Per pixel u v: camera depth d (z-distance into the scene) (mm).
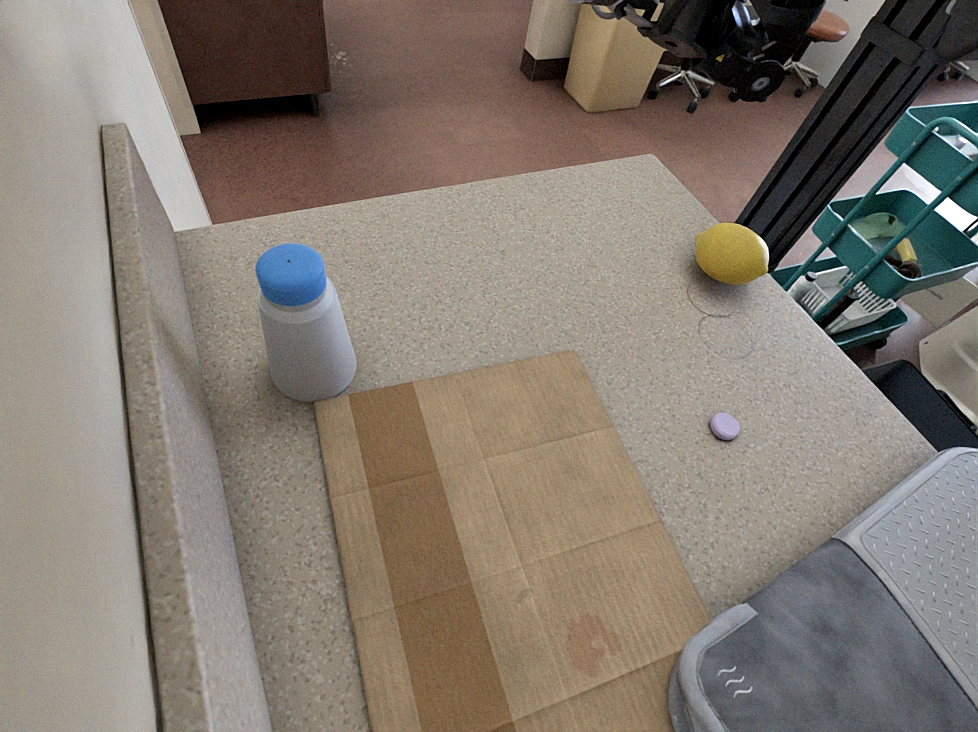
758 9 597
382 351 398
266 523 313
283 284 283
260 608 287
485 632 292
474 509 332
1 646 114
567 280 472
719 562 340
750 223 659
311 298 297
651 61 2322
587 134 2319
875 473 399
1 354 150
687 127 2491
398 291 435
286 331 306
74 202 256
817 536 361
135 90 575
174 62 1712
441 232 484
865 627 297
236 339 385
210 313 395
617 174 582
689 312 471
